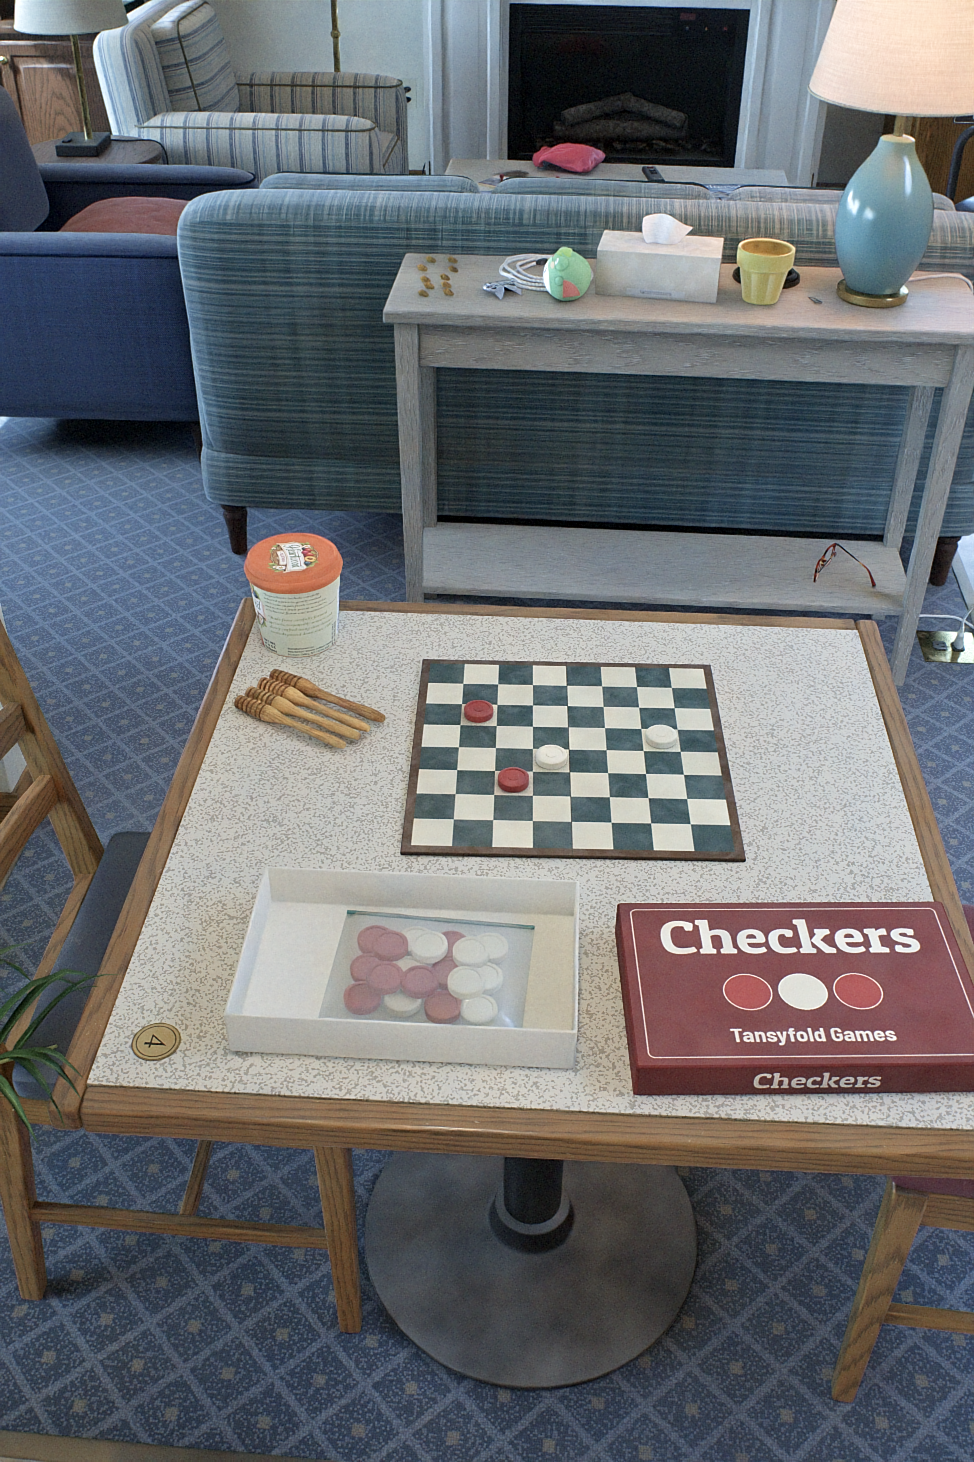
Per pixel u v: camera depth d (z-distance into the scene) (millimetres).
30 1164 1627
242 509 3262
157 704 2842
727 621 1714
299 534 1652
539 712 1549
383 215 2755
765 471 3065
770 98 5120
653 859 1360
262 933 1271
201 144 4401
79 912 1687
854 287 2533
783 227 2711
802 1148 1092
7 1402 1670
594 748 1497
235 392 3021
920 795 1444
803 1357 1726
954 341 2446
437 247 2762
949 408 2536
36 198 3745
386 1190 1897
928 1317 1556
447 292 2548
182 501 3559
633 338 2516
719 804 1423
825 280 2645
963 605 3178
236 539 3308
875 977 1189
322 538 1643
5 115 3603
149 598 3175
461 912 1297
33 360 3513
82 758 2696
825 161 5593
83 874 1799
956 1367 1715
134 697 2862
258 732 1525
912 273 2509
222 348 2950
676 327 2471
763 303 2526
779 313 2497
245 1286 1800
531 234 2740
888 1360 1723
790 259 2477
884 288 2507
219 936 1274
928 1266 1829
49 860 2459
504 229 2741
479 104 5212
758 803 1433
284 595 1584
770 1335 1750
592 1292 1766
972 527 3122
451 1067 1154
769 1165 1104
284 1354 1725
